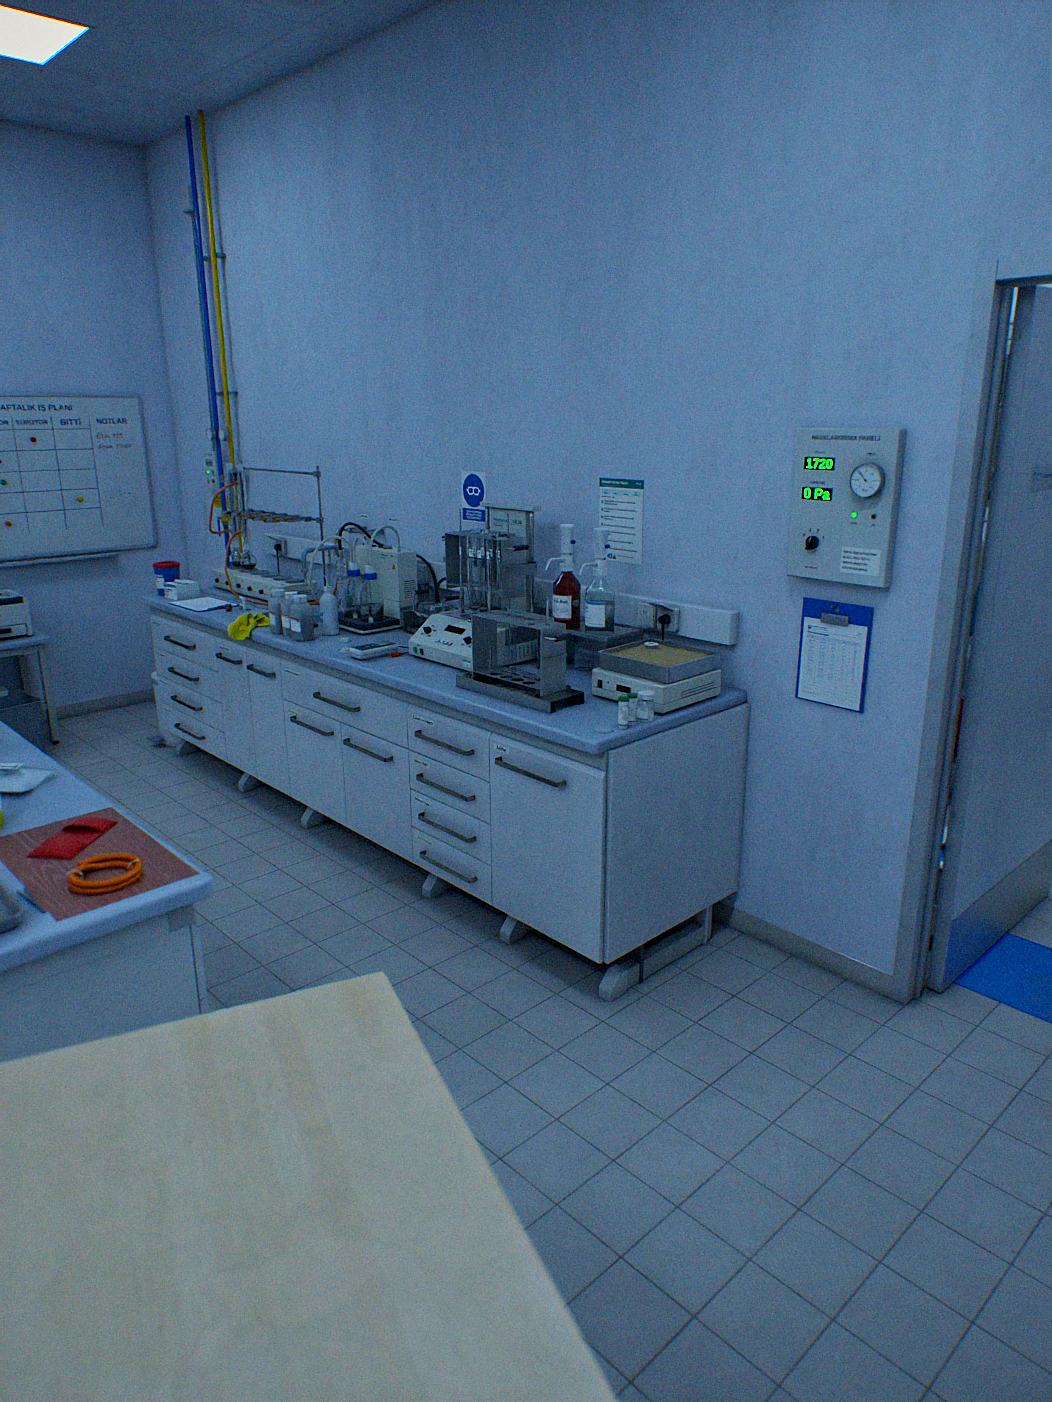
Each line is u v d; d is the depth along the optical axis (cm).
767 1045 279.6
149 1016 190.7
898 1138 243.6
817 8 257.8
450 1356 91.5
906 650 275.5
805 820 312.2
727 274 293.4
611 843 281.3
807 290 275.7
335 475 473.3
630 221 315.6
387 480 442.6
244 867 391.1
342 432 461.5
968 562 262.8
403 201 395.8
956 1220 218.8
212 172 501.1
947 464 256.7
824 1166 234.6
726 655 322.2
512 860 313.7
